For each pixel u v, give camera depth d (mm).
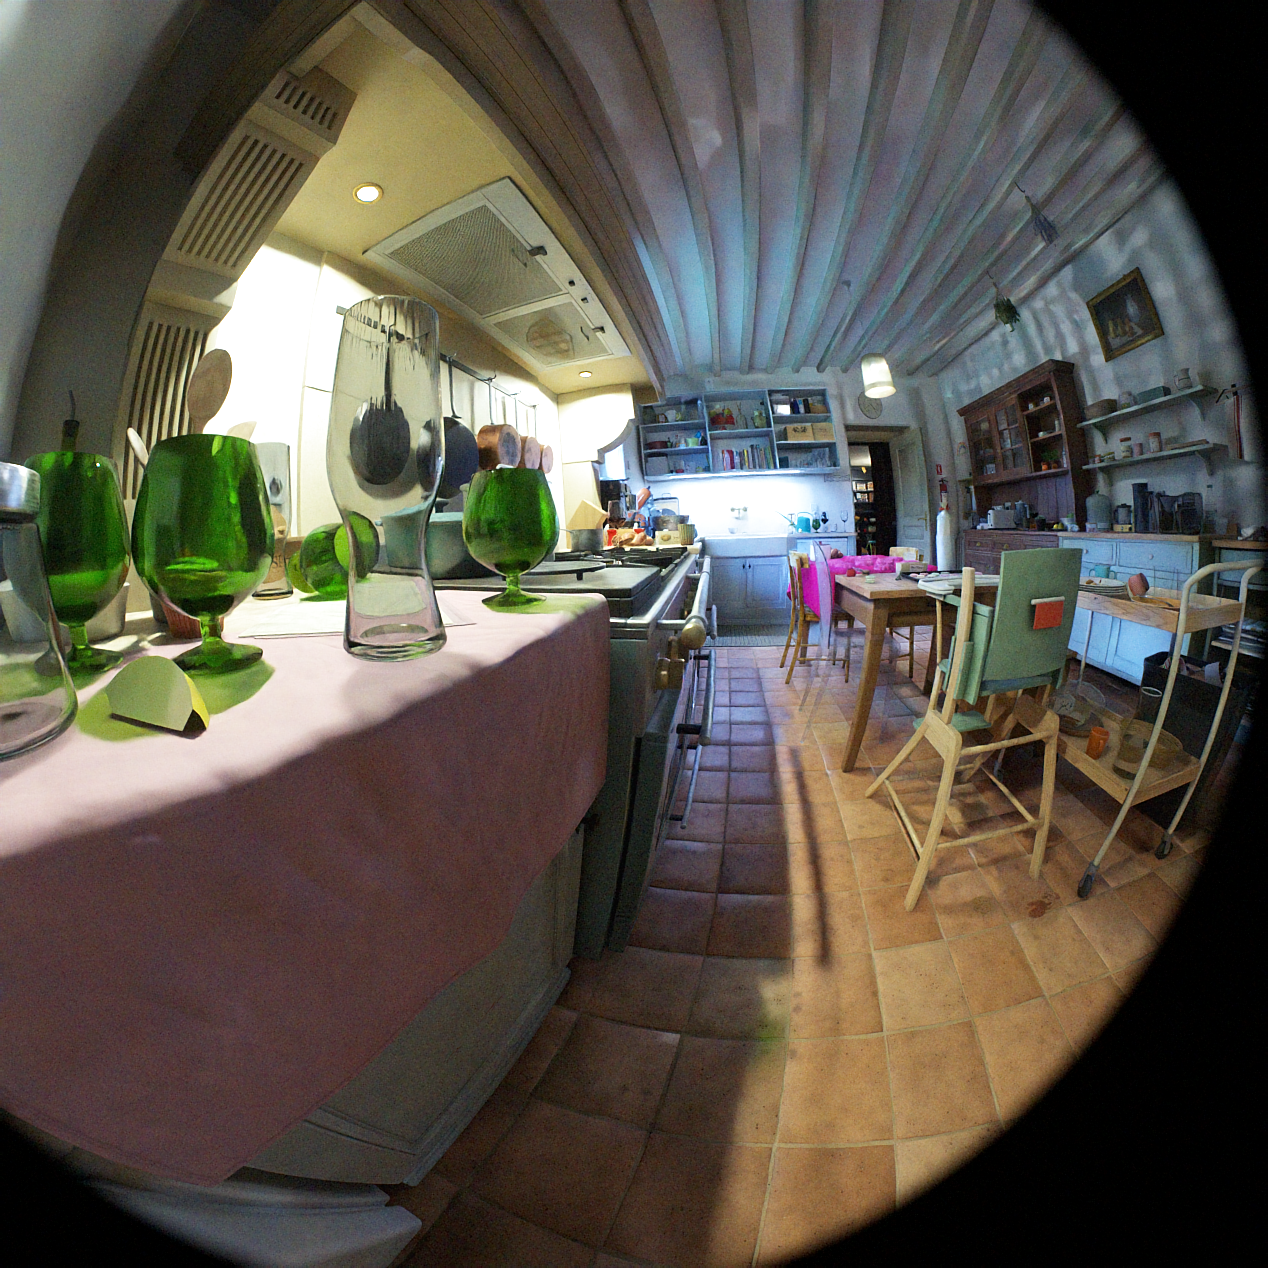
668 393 4267
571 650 341
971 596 452
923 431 2588
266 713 139
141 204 302
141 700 107
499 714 234
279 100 201
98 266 283
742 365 3526
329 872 111
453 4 162
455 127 425
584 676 372
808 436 3202
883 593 884
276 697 158
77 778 53
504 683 241
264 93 178
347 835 124
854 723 968
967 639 454
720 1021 272
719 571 3594
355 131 390
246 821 89
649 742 470
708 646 2956
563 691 324
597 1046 288
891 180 634
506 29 232
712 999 336
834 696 1588
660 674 493
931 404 2461
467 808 195
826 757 1105
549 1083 211
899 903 321
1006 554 342
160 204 339
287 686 174
